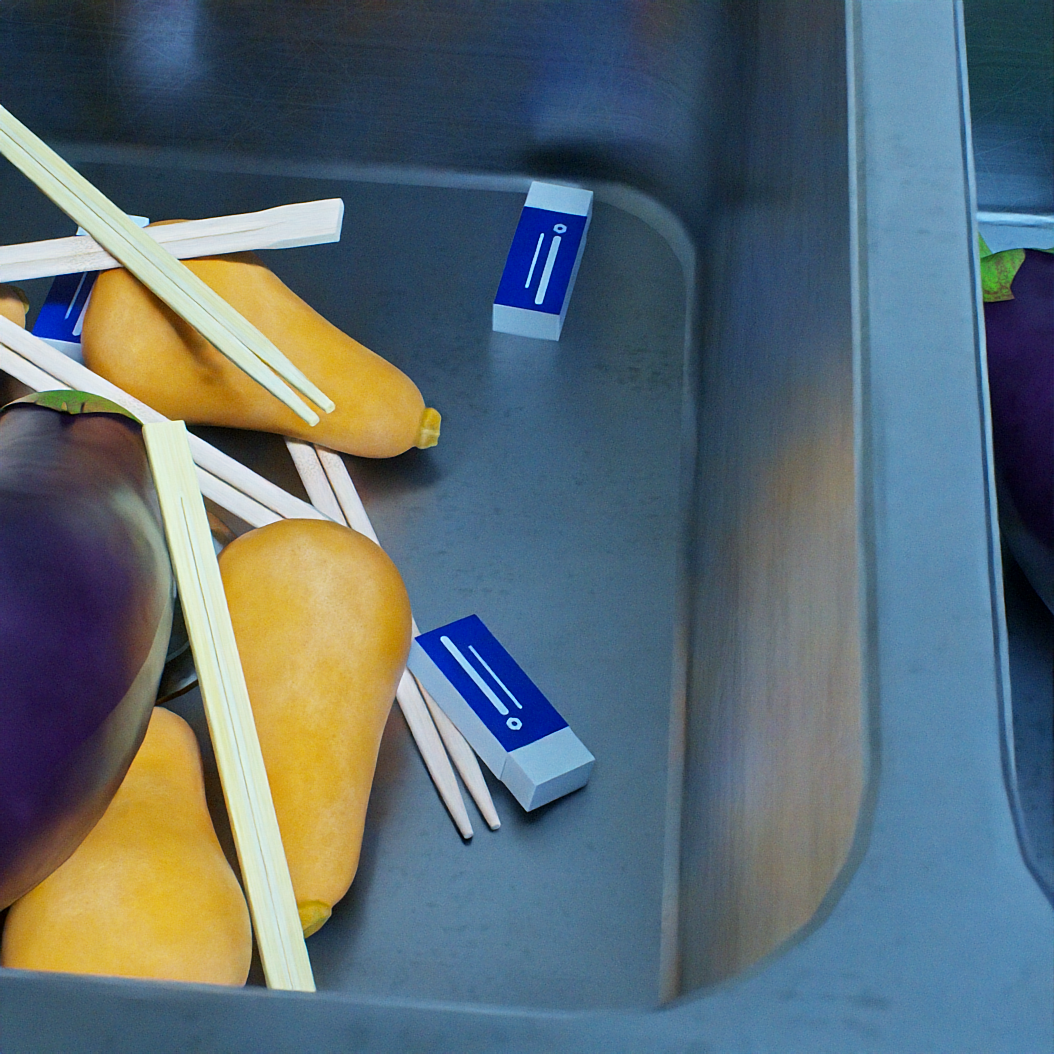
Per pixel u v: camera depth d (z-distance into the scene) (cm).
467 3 83.8
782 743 51.1
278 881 66.8
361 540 71.0
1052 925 38.1
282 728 68.7
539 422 82.1
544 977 68.7
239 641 69.3
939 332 46.2
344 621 69.2
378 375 78.6
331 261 86.7
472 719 72.4
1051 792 73.2
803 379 53.8
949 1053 36.6
